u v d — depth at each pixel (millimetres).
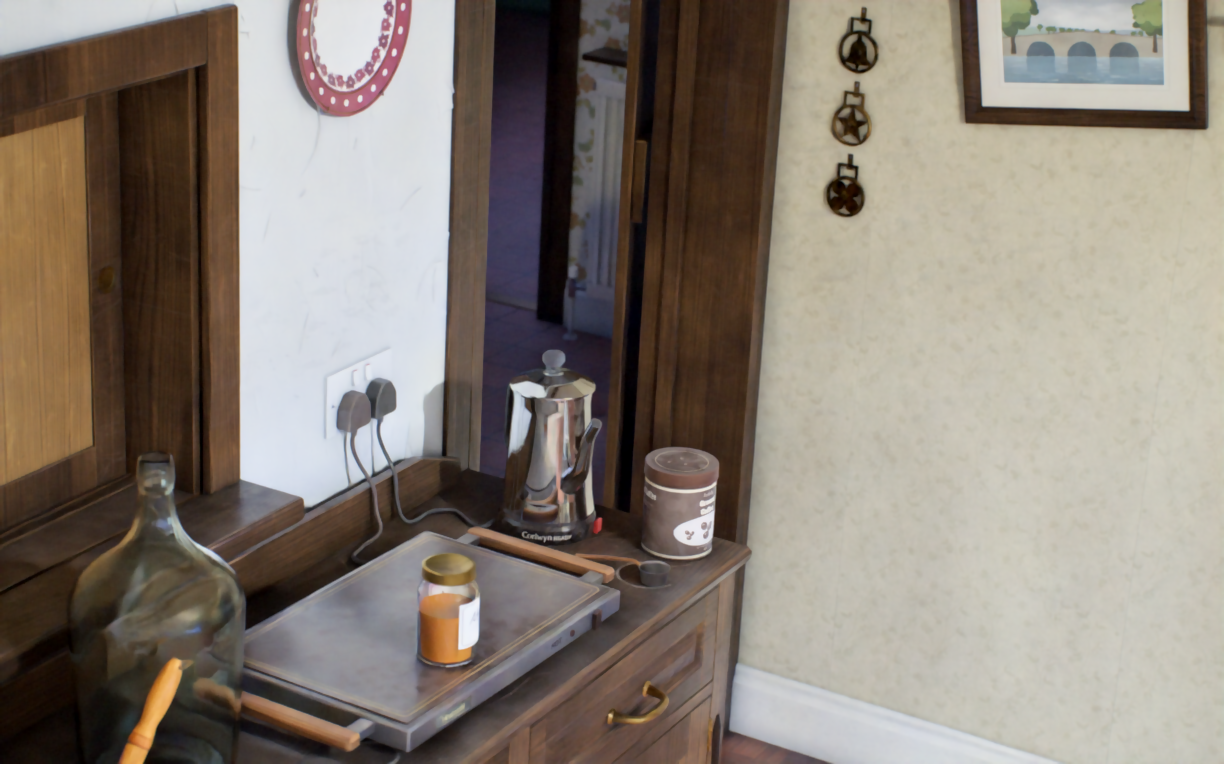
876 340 4174
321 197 3007
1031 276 3996
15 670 2528
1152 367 3936
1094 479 4045
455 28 3187
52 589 2657
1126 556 4056
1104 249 3919
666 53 4163
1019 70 3892
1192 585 4012
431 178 3221
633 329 4443
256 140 2862
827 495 4313
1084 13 3806
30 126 2678
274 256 2947
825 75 4078
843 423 4254
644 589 3090
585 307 6619
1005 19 3874
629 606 3041
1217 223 3814
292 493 3096
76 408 2858
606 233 6425
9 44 2467
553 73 6460
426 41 3138
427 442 3363
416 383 3302
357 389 3167
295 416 3063
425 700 2689
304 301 3024
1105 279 3933
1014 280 4013
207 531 2822
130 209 2838
